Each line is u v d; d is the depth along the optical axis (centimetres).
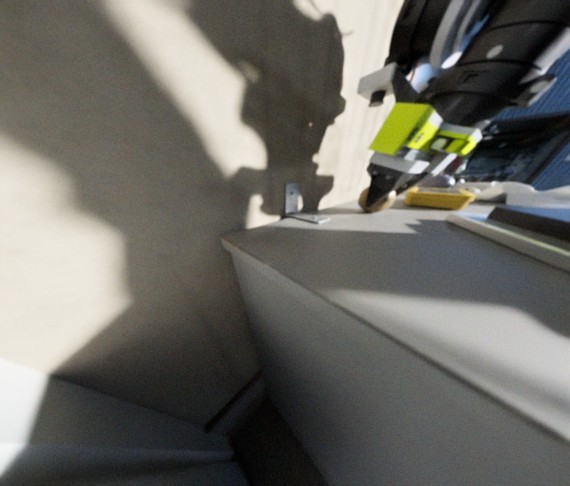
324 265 9.3
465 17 10.6
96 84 7.1
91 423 11.1
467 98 11.3
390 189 16.1
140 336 13.5
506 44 9.5
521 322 5.7
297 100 14.5
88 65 6.7
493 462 5.1
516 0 8.9
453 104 11.8
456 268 9.0
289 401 27.6
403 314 6.1
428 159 17.4
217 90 10.1
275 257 10.1
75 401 10.9
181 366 18.7
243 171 13.7
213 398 27.9
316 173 21.1
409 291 7.2
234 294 19.9
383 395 7.7
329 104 17.4
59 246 8.3
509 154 709.7
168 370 17.5
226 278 17.7
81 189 8.0
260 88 11.8
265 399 53.3
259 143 13.6
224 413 31.7
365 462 13.5
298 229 15.2
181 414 23.0
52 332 9.5
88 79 6.9
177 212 11.5
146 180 9.6
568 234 9.9
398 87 14.7
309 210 23.8
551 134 416.8
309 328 10.2
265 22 10.4
